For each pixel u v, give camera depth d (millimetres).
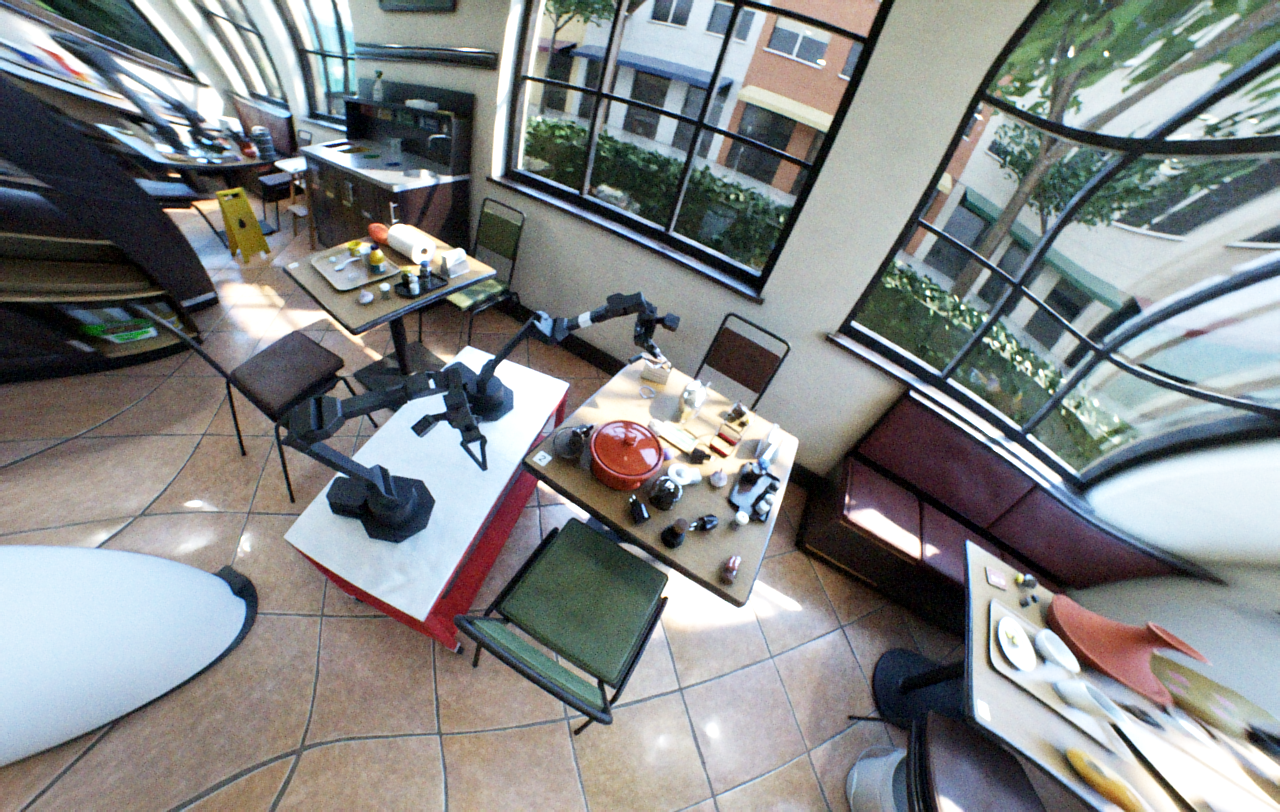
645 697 1225
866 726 1238
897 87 1029
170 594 729
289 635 974
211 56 2967
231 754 755
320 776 760
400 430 1124
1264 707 1082
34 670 605
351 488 891
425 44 1761
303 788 742
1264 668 1100
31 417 1199
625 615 1027
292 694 858
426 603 802
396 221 1952
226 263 2243
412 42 1785
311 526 824
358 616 1132
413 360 2087
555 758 995
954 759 819
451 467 1088
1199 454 1097
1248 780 828
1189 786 762
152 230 1503
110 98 2368
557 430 1147
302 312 2129
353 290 1362
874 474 1816
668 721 1173
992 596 1059
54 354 1269
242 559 1073
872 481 1764
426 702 1008
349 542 836
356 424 1704
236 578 970
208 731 771
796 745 1161
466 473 1089
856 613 1666
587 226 1991
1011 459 1414
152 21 2787
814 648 1496
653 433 1119
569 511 1717
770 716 1244
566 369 2424
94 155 1339
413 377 693
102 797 716
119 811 708
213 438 1344
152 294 1379
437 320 2436
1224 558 1190
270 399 1158
